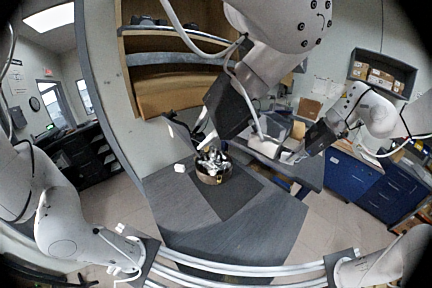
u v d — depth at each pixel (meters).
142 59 0.206
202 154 0.619
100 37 0.184
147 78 0.282
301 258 0.567
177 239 0.313
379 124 0.070
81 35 0.131
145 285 0.155
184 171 0.613
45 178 0.071
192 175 0.582
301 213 0.349
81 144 0.978
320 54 0.878
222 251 0.279
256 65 0.128
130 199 1.198
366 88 0.089
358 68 0.485
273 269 0.192
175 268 0.625
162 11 0.249
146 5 0.201
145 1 0.188
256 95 0.162
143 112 0.302
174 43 0.271
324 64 0.907
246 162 1.553
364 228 0.463
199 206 0.432
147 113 0.311
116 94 0.330
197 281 0.185
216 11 0.318
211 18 0.359
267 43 0.072
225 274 0.216
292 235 0.285
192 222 0.372
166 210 0.411
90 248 0.093
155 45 0.257
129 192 1.291
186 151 0.721
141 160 0.531
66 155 0.925
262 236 0.307
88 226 0.110
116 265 0.138
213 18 0.352
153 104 0.313
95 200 1.079
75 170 1.271
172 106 0.358
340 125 0.161
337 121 0.171
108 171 1.446
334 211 0.832
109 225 0.848
